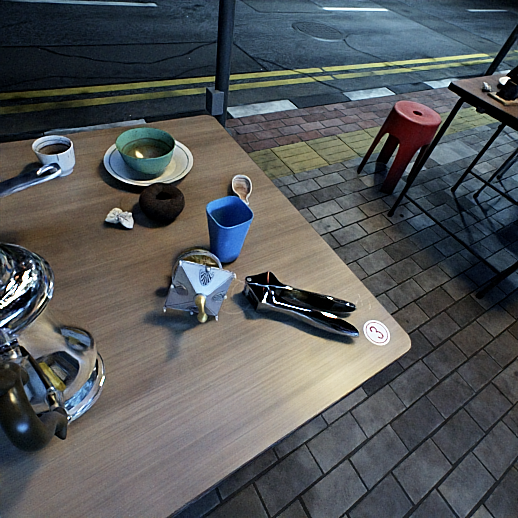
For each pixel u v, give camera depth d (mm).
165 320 476
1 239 522
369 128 2623
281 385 442
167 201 574
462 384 1306
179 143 734
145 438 378
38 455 353
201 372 437
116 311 473
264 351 470
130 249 549
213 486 360
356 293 563
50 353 292
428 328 1457
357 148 2386
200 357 449
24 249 258
